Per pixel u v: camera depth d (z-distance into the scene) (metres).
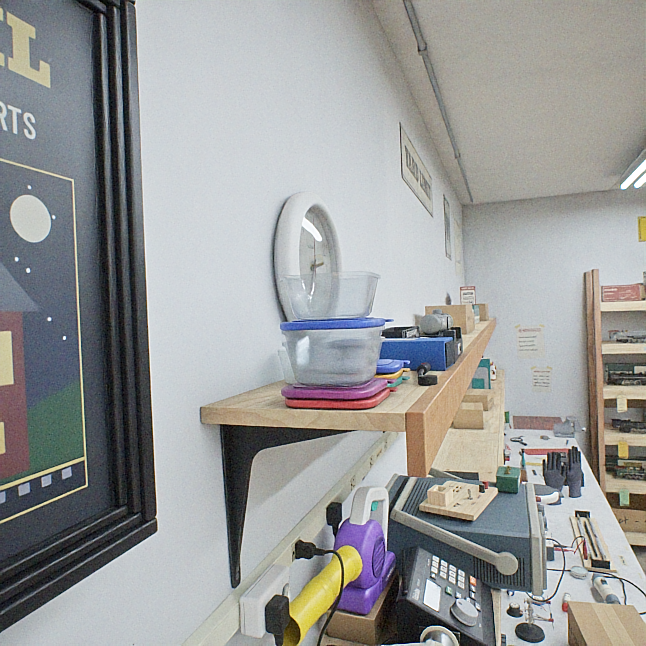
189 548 0.543
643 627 1.246
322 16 1.024
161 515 0.502
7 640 0.343
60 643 0.383
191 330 0.561
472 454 1.867
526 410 4.261
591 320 3.993
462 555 0.973
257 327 0.710
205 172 0.598
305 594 0.693
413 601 0.780
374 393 0.527
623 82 2.028
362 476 1.115
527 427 3.852
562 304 4.146
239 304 0.665
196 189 0.579
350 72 1.206
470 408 2.272
